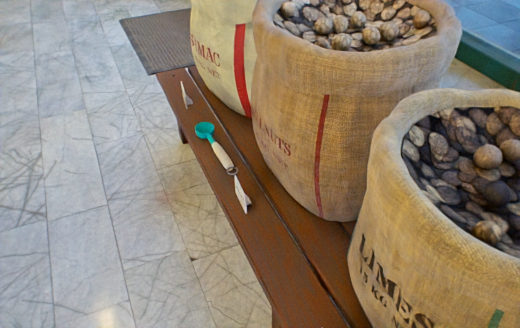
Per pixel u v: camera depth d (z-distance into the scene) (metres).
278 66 0.753
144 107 1.761
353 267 0.736
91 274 1.139
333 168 0.802
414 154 0.595
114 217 1.296
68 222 1.278
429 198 0.522
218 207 1.333
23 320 1.037
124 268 1.156
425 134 0.629
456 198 0.561
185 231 1.257
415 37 0.817
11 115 1.704
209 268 1.159
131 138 1.598
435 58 0.700
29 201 1.343
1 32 2.304
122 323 1.034
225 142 1.143
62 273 1.141
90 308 1.063
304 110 0.765
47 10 2.551
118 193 1.375
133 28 2.345
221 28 1.067
